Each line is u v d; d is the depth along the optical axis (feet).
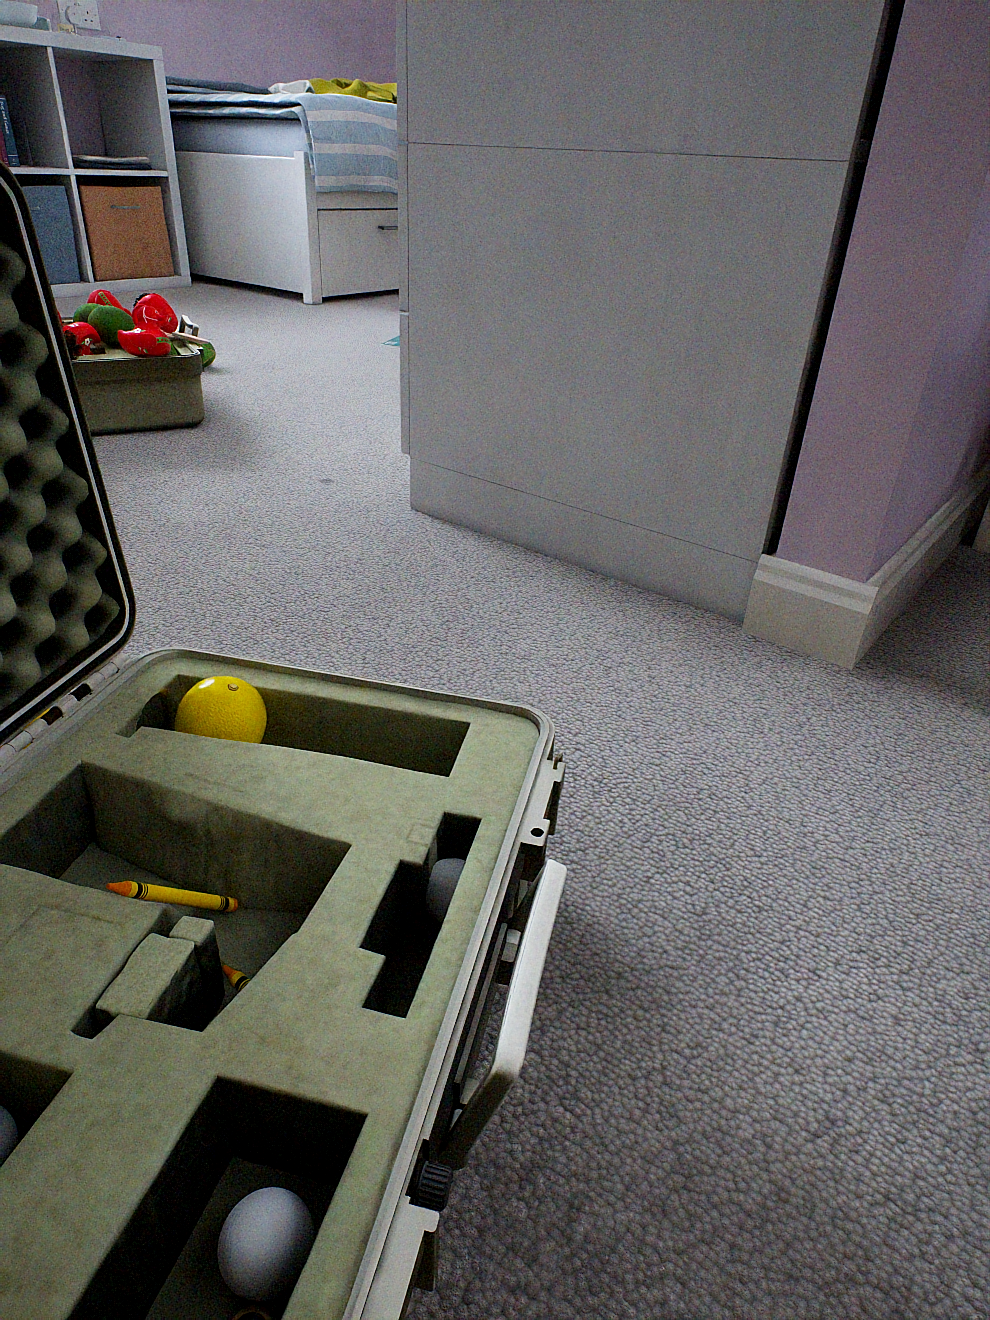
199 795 1.673
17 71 8.905
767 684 2.952
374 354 7.472
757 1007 1.809
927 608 3.532
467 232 3.445
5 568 1.738
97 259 9.566
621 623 3.296
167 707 2.082
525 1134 1.551
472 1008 1.289
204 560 3.625
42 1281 0.950
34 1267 0.962
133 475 4.504
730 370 2.992
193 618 3.179
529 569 3.693
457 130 3.299
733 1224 1.434
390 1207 1.016
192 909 1.687
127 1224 1.012
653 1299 1.334
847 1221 1.447
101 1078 1.158
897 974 1.900
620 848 2.211
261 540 3.836
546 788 1.715
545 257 3.271
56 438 1.847
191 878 1.721
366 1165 1.077
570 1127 1.566
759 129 2.648
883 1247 1.414
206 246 10.470
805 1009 1.810
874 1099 1.640
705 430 3.134
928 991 1.864
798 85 2.539
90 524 1.969
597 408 3.381
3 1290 0.943
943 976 1.901
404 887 1.577
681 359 3.088
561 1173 1.494
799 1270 1.379
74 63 9.818
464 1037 1.255
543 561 3.773
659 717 2.745
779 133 2.619
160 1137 1.095
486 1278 1.349
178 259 10.284
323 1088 1.160
